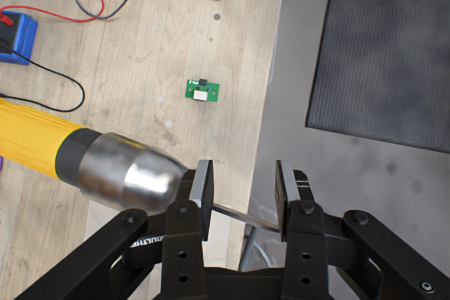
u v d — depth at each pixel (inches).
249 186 20.24
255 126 20.58
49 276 3.86
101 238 4.44
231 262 19.85
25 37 21.21
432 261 52.85
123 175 7.56
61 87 21.60
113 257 4.26
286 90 57.02
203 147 20.64
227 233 20.00
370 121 55.27
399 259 4.05
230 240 19.98
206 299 3.22
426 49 55.89
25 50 21.33
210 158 20.55
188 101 20.99
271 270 4.02
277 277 3.88
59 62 21.78
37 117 8.92
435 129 54.50
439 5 56.50
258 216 55.20
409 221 53.67
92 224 20.56
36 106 21.58
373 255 4.24
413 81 55.49
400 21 56.63
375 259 4.21
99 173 7.72
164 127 20.92
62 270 3.94
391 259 4.05
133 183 7.59
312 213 4.88
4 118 8.91
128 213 4.82
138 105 21.17
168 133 20.87
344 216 4.81
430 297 3.56
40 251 20.62
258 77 20.87
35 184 21.06
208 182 5.80
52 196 20.92
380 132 54.99
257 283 3.80
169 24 21.58
